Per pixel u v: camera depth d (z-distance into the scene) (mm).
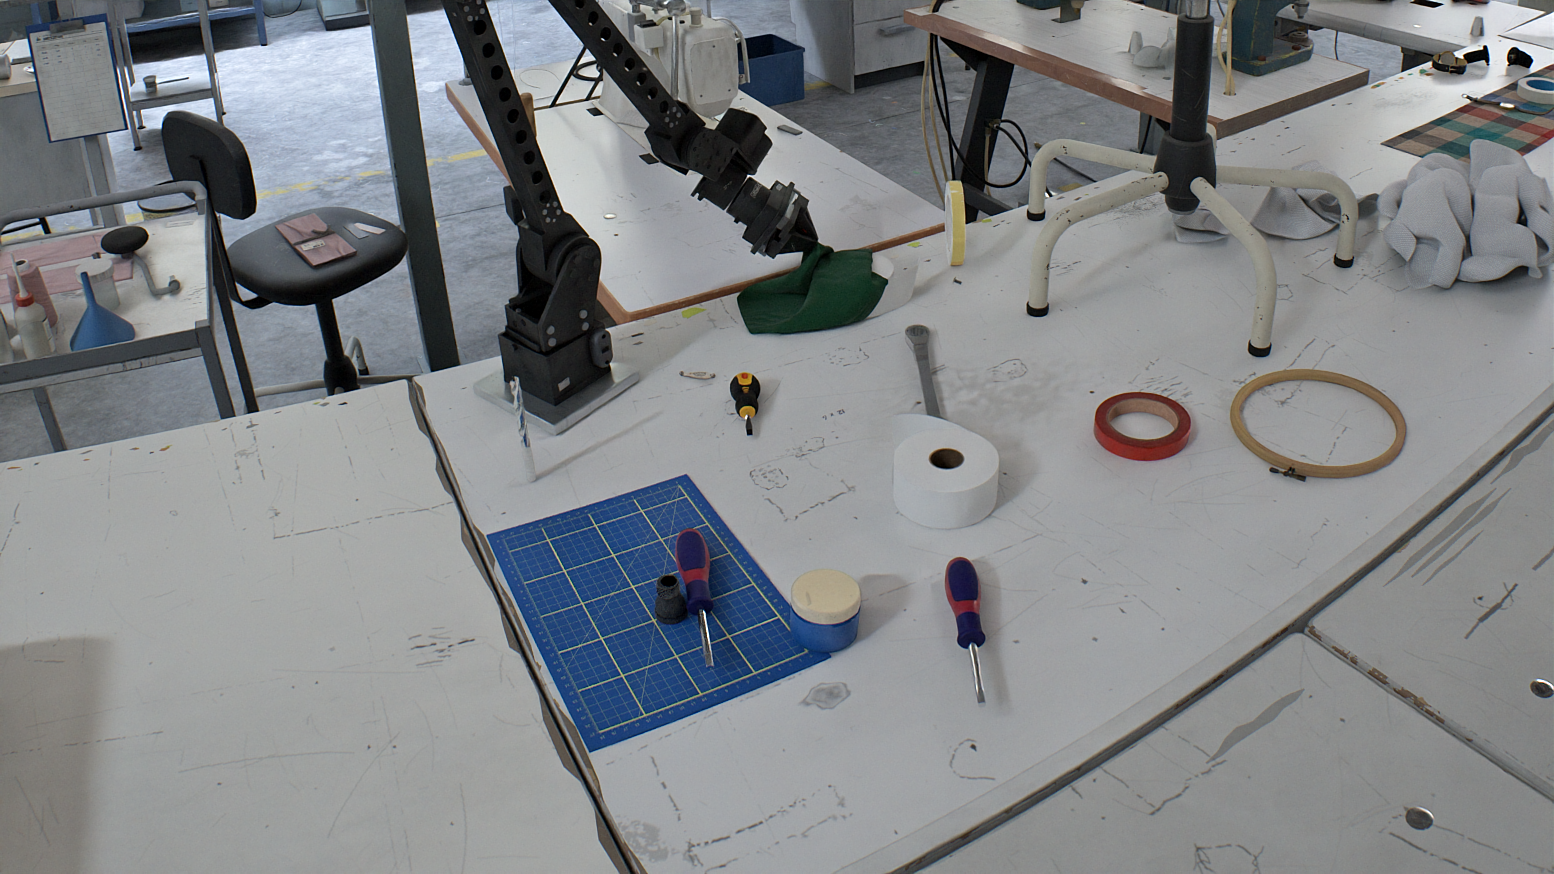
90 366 1296
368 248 2231
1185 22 1396
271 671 797
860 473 1093
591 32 1218
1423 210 1398
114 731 704
